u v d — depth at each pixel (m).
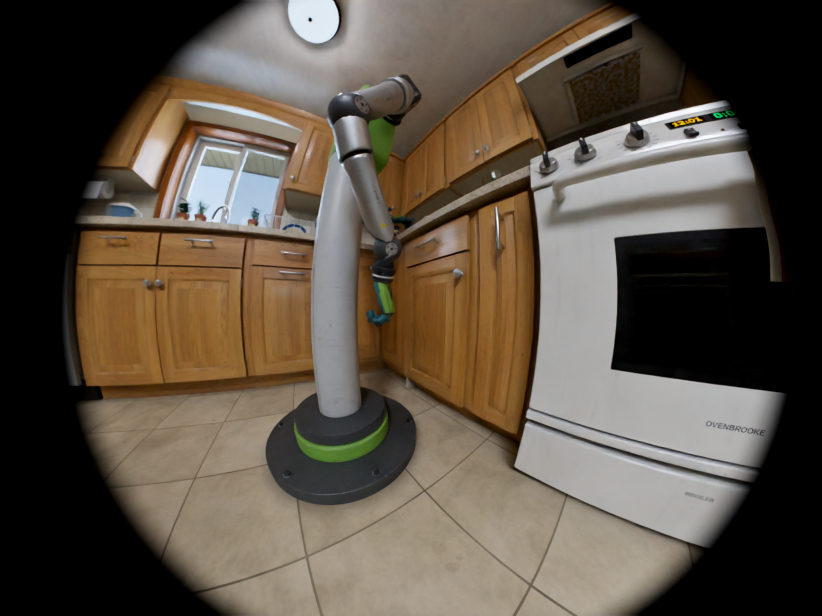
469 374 0.590
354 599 0.092
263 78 0.494
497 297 0.492
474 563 0.161
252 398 0.612
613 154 0.175
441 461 0.441
